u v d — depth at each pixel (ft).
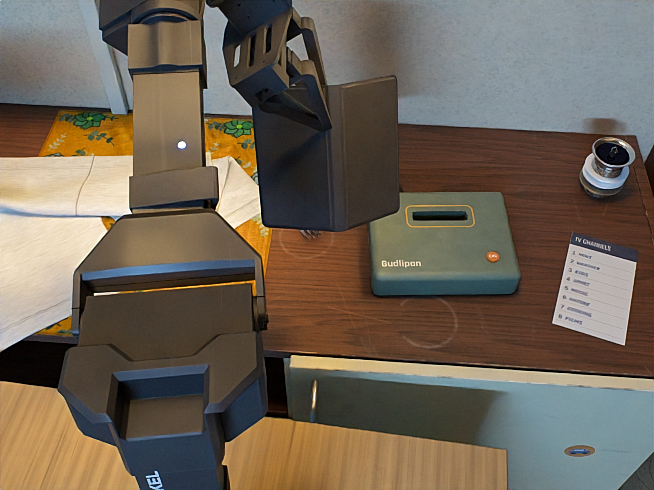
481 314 2.992
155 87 1.408
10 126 3.703
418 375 2.823
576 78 3.428
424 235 3.059
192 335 1.174
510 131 3.691
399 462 2.496
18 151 3.588
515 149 3.608
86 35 3.443
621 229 3.282
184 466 1.152
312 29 1.954
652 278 3.110
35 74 3.659
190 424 1.105
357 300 3.034
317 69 2.026
